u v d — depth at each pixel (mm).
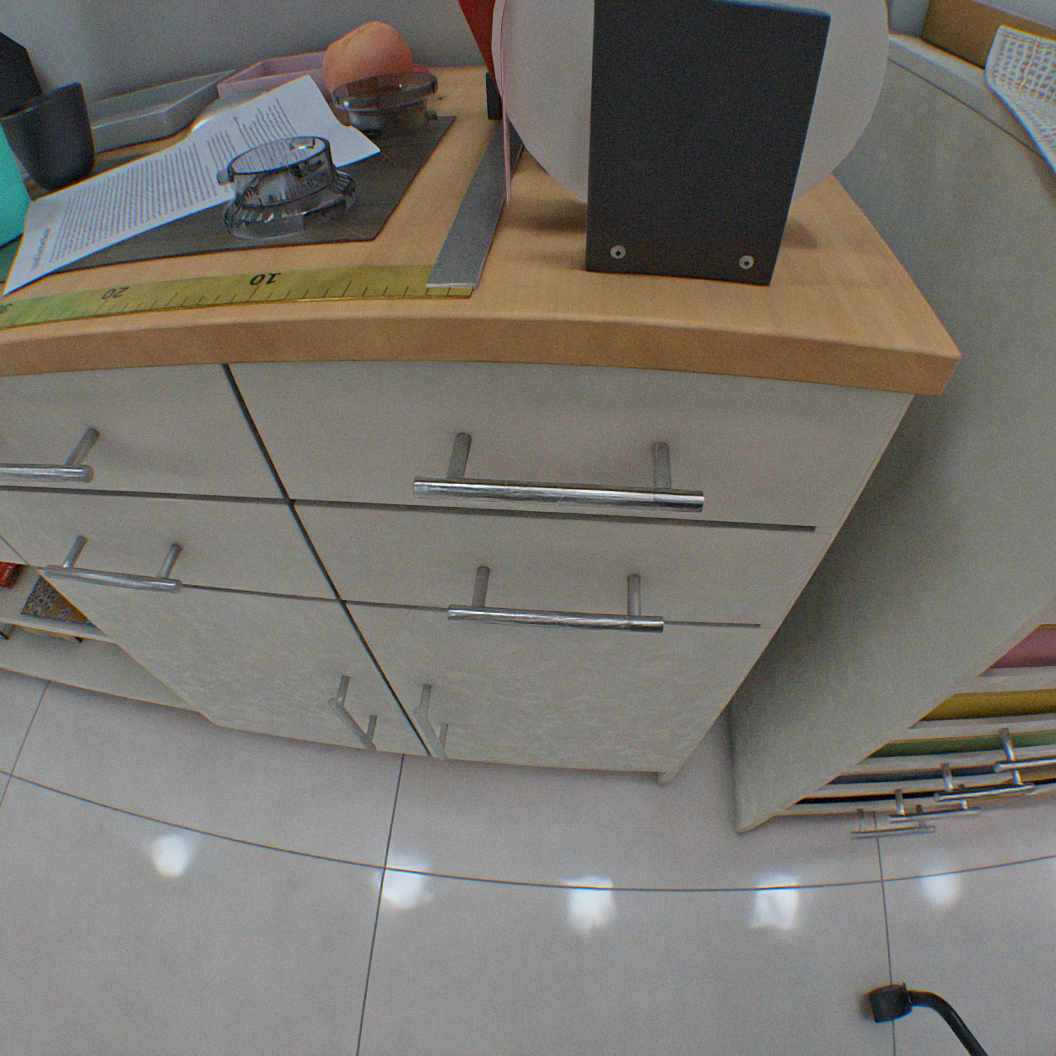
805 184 264
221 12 528
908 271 466
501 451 348
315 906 807
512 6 211
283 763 950
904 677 459
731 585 443
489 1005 726
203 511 417
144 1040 644
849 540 592
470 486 312
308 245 301
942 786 668
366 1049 677
